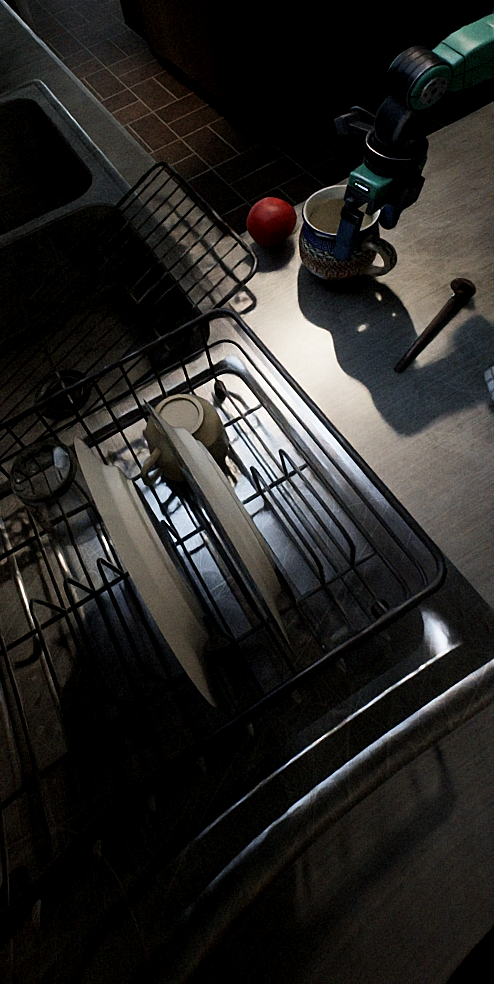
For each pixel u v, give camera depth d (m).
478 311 0.647
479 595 0.485
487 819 0.420
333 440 0.584
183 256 0.753
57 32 3.272
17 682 0.516
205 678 0.369
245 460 0.597
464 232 0.718
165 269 0.777
